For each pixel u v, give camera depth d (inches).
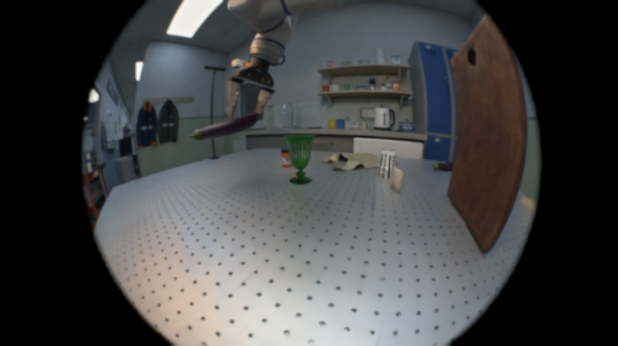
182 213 8.82
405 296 3.22
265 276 5.13
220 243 6.80
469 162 6.95
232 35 66.28
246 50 80.97
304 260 6.38
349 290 4.35
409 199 11.93
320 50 59.92
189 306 2.02
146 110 42.57
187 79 66.24
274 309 3.39
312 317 3.12
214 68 27.27
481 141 5.15
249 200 12.85
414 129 36.18
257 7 5.99
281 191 15.18
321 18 53.61
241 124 13.98
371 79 49.22
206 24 43.29
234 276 4.73
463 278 2.27
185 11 22.24
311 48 61.54
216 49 77.87
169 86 54.59
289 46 66.37
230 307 2.96
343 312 3.26
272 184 17.10
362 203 12.26
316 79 64.99
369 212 10.71
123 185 9.49
